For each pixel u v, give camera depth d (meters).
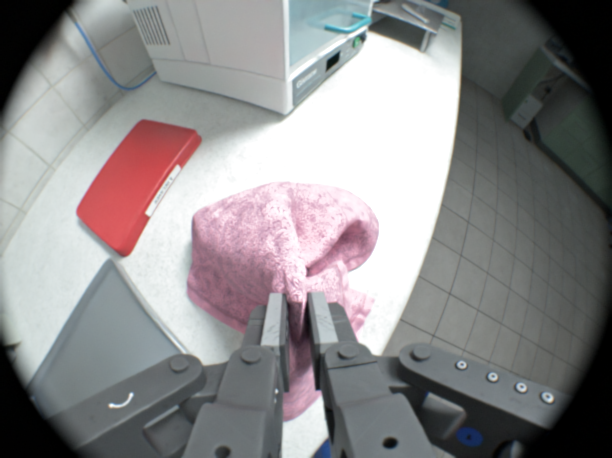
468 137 1.543
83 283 0.204
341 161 0.270
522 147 1.591
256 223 0.122
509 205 1.304
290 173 0.262
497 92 1.871
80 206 0.226
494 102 1.861
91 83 0.264
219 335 0.196
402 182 0.261
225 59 0.236
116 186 0.237
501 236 1.206
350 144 0.281
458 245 1.182
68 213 0.241
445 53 0.445
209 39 0.213
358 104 0.314
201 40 0.218
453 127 0.311
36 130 0.207
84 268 0.211
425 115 0.314
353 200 0.199
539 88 1.430
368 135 0.288
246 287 0.133
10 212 0.207
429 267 1.134
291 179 0.259
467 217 1.253
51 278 0.201
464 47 1.707
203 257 0.209
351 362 0.050
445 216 1.251
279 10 0.151
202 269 0.209
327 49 0.274
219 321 0.201
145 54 0.332
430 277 1.113
